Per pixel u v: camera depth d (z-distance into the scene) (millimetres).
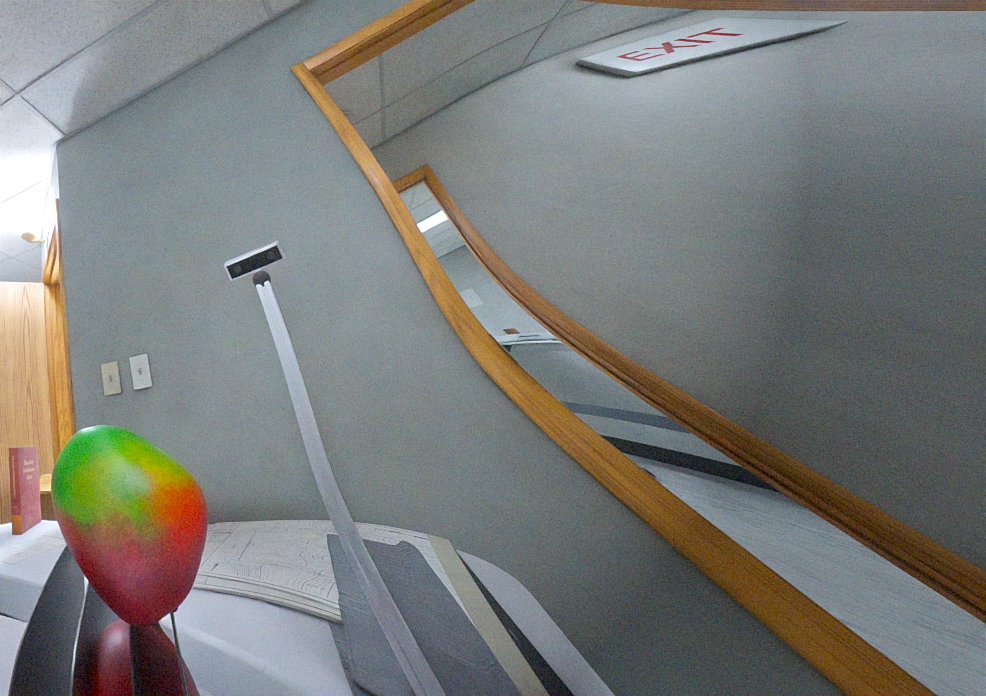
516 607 448
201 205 1389
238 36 1698
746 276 1368
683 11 1795
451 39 1771
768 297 1340
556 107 1816
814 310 1314
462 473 606
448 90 2106
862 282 1321
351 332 866
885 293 1306
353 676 349
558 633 431
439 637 386
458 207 1897
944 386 1233
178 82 1807
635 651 521
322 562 481
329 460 722
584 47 1895
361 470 678
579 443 568
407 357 742
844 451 1218
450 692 352
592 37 1860
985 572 1140
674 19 1806
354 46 1309
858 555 2772
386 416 704
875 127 1466
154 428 1036
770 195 1440
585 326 1417
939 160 1404
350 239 1002
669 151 1568
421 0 1180
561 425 579
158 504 131
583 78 1823
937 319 1275
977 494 1176
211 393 1006
